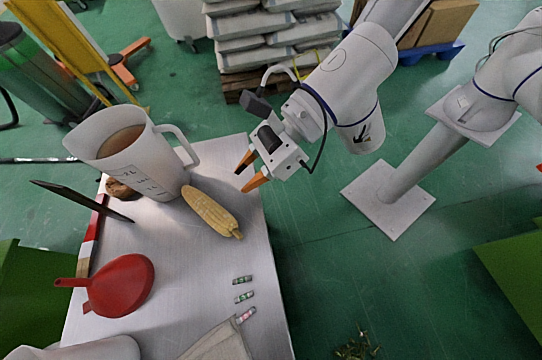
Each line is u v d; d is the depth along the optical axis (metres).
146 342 0.347
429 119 1.669
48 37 1.302
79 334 0.359
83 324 0.367
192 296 0.378
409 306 1.044
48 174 1.640
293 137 0.358
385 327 1.008
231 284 0.384
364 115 0.364
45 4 1.176
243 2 1.411
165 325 0.358
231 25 1.452
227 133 1.738
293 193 1.411
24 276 0.635
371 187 1.382
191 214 0.461
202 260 0.409
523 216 1.232
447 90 1.827
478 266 1.115
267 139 0.353
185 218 0.457
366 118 0.371
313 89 0.317
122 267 0.367
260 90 0.304
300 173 1.489
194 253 0.417
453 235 1.204
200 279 0.391
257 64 1.731
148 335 0.352
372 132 0.410
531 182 1.338
